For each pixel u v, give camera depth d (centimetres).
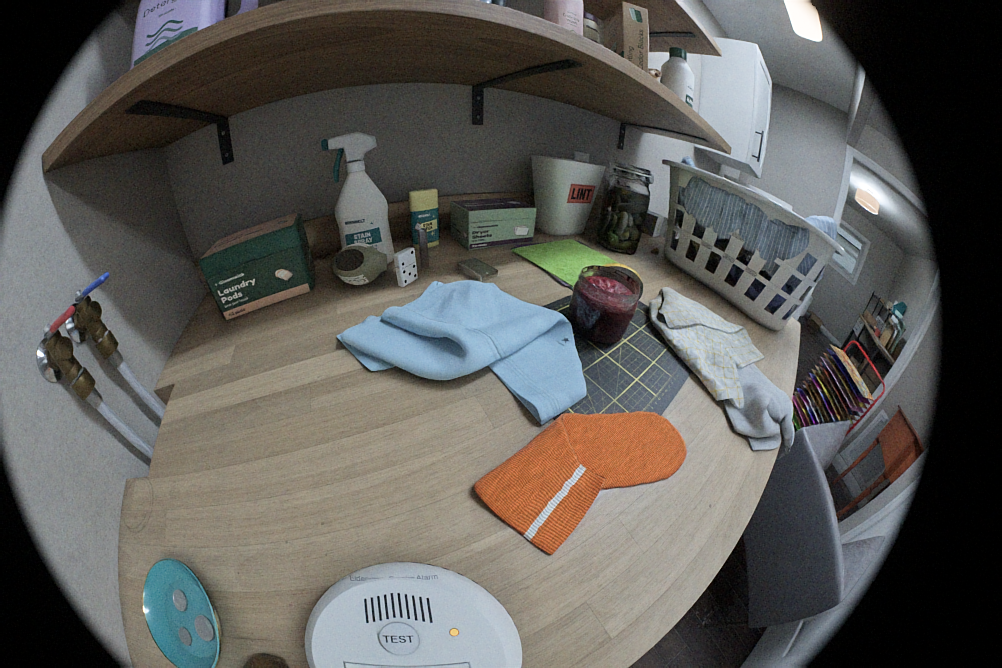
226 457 18.4
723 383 24.2
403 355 27.6
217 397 23.9
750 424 18.6
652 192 89.3
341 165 46.7
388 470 20.0
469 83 43.0
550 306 38.0
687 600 8.6
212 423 21.0
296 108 34.6
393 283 43.8
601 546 14.3
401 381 27.6
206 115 20.6
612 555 13.6
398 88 40.5
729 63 36.2
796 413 89.5
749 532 43.3
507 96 49.4
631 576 11.9
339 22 12.1
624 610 9.8
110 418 11.0
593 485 17.7
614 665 6.3
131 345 19.3
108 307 14.6
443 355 27.5
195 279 40.8
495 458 21.0
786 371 25.2
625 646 7.4
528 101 51.7
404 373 28.5
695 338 30.0
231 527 13.3
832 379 60.3
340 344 32.0
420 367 26.4
